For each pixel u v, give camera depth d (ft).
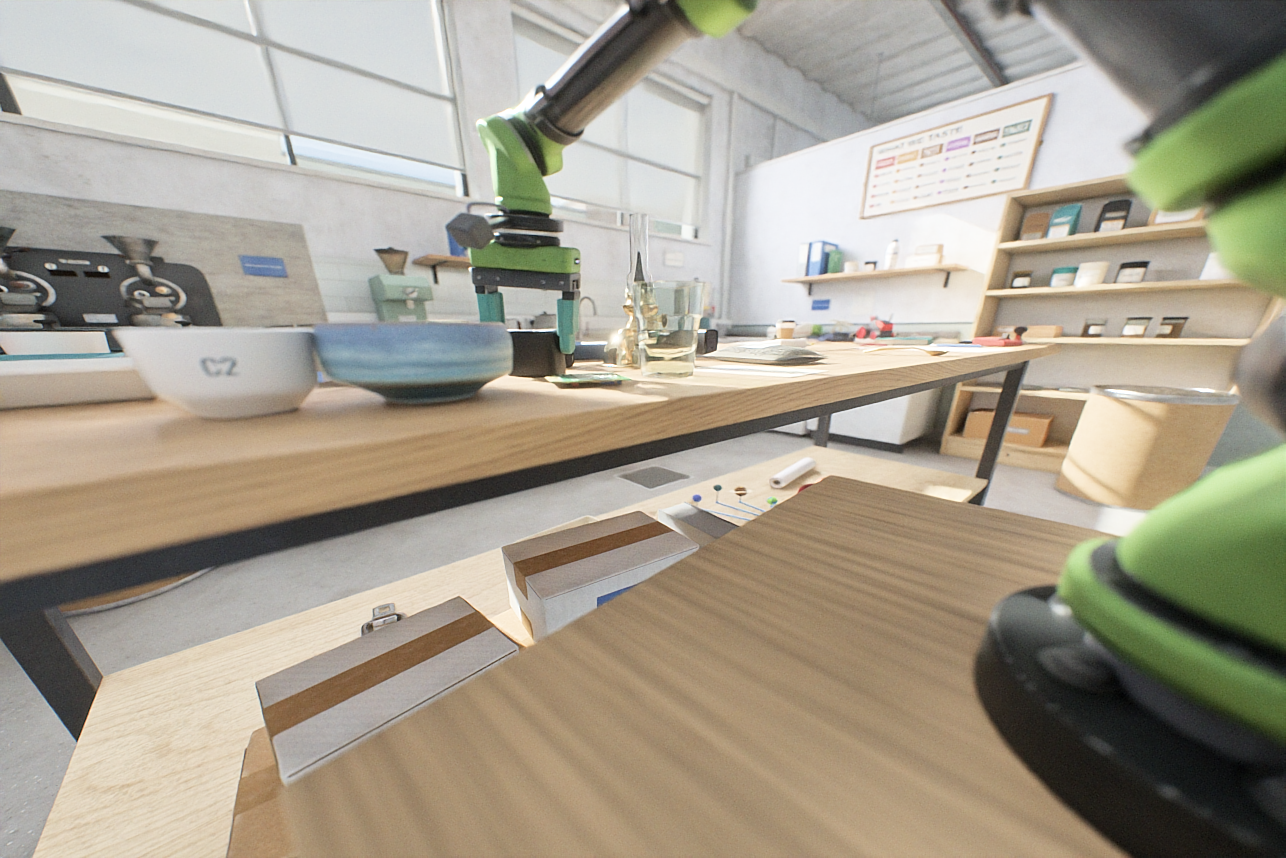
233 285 6.303
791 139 12.995
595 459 1.257
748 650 0.823
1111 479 6.187
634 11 0.812
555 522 5.865
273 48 6.097
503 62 7.705
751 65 11.259
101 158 5.292
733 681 0.750
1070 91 7.211
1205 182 0.449
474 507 6.374
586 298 9.233
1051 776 0.564
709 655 0.810
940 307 9.295
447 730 0.660
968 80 12.911
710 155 11.280
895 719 0.676
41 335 1.673
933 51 11.601
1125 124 6.885
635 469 8.083
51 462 0.567
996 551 1.184
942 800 0.560
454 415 0.872
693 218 11.759
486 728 0.663
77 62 5.145
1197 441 5.646
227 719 2.055
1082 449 6.495
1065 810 0.547
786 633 0.868
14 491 0.468
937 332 9.406
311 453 0.629
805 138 13.383
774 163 11.103
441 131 7.612
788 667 0.781
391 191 7.196
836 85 13.036
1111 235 6.541
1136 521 5.824
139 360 0.756
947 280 9.042
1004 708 0.638
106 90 5.315
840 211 10.254
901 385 2.030
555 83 0.980
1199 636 0.480
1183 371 7.056
